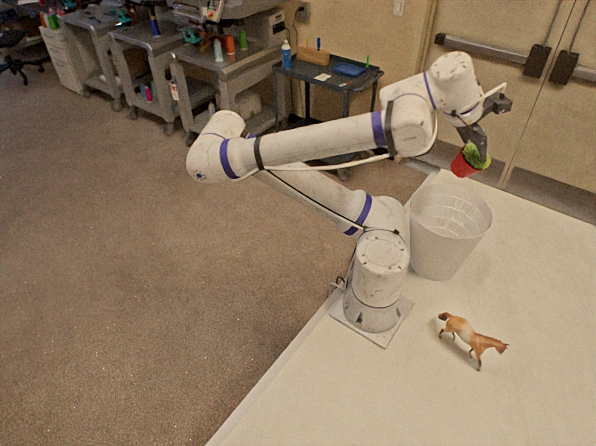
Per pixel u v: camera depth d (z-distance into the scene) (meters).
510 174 2.976
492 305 1.409
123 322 2.239
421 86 0.992
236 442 1.080
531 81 2.544
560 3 2.203
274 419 1.126
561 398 1.164
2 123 3.873
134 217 2.877
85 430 1.813
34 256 2.597
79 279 2.460
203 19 2.565
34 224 2.820
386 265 1.160
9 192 3.084
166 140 3.631
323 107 3.528
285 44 2.842
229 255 2.612
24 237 2.724
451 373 1.225
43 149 3.528
